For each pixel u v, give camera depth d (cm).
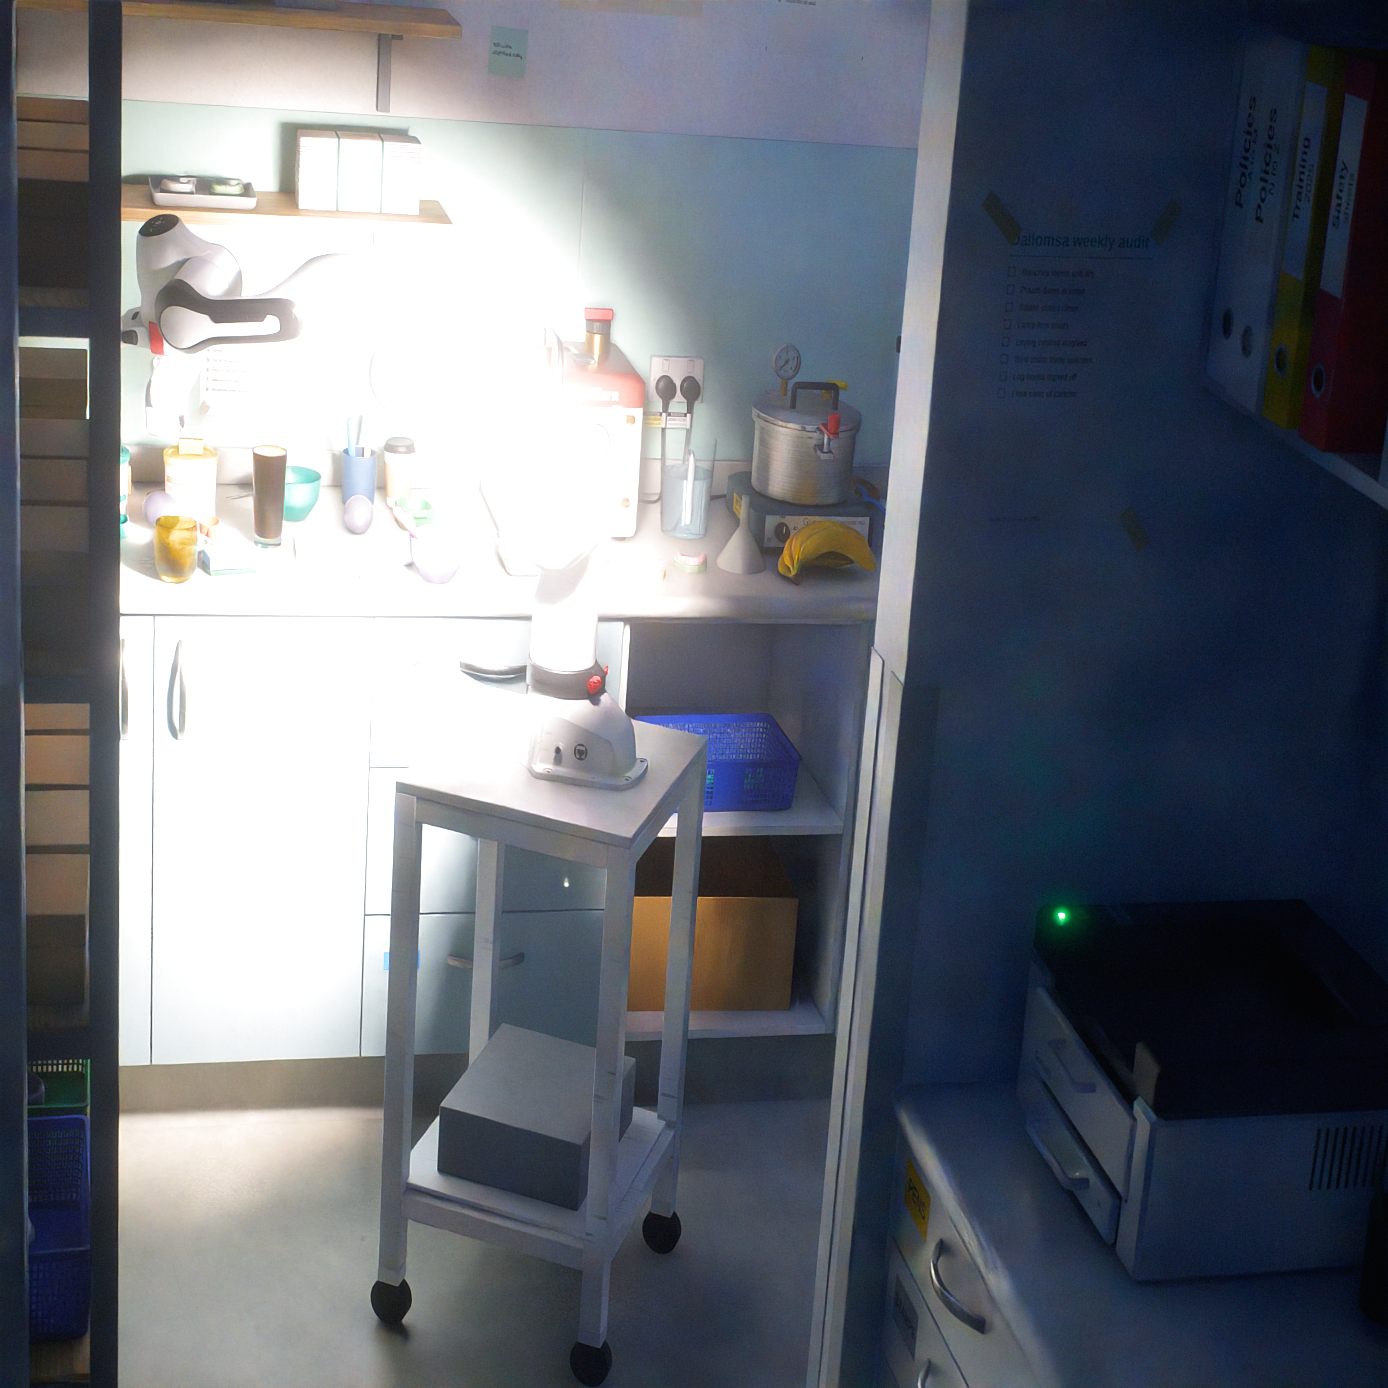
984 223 263.6
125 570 426.0
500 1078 409.6
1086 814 287.0
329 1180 443.1
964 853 284.3
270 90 459.7
